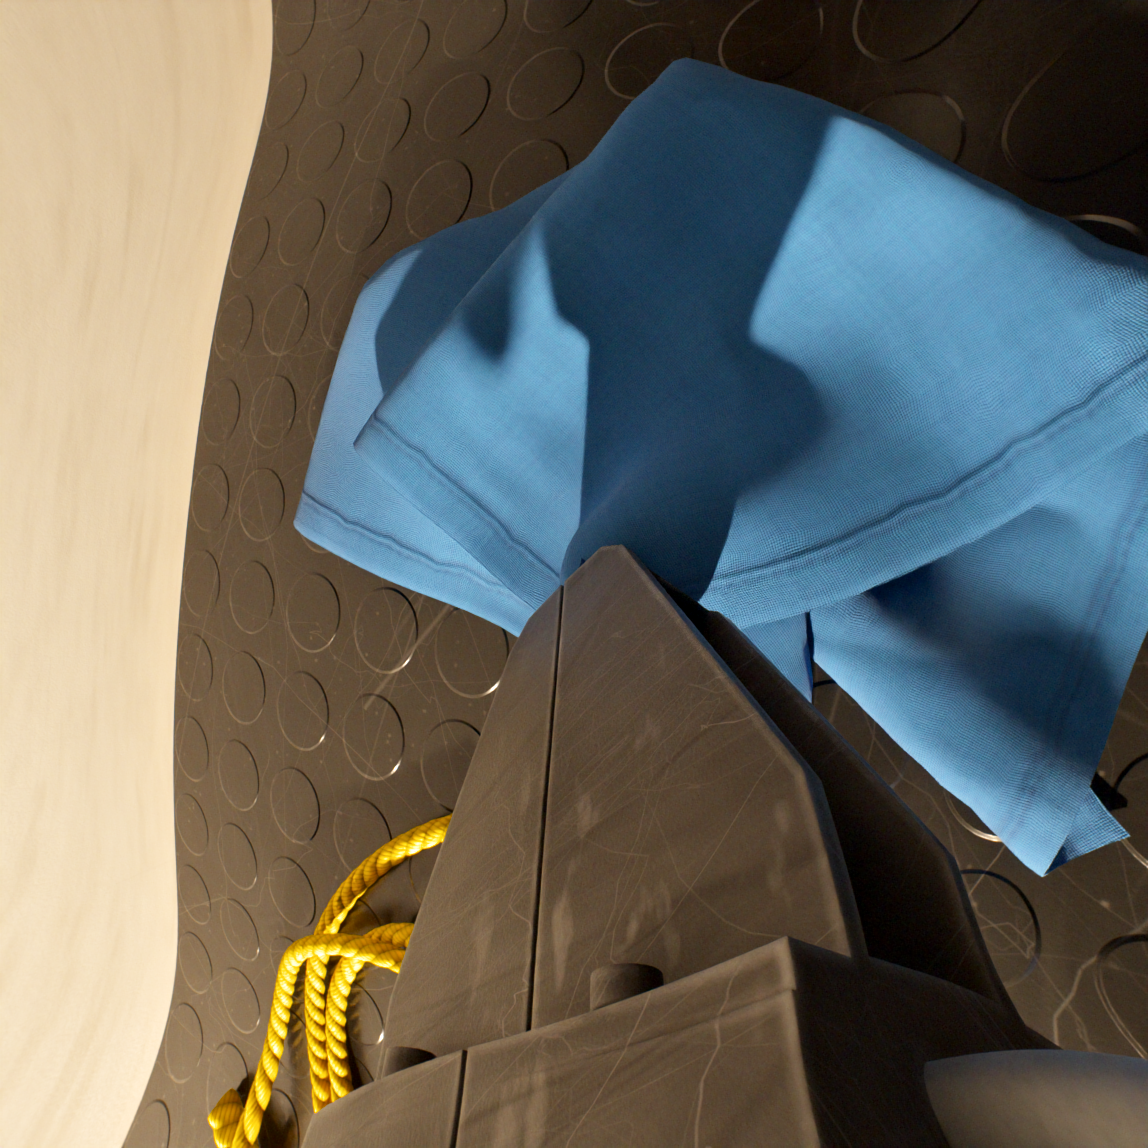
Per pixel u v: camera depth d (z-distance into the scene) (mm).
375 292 158
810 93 131
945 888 56
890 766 122
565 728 83
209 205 238
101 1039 244
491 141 172
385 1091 58
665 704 69
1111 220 105
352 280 195
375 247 191
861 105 126
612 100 155
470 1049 51
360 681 188
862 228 114
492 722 104
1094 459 98
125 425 226
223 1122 209
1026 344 103
